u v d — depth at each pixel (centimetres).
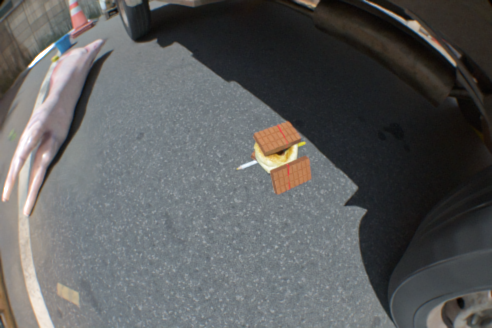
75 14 137.5
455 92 25.8
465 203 12.1
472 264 7.9
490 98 9.0
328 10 40.0
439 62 25.1
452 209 14.3
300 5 49.9
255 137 44.8
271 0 57.3
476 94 13.4
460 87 24.3
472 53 12.9
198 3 34.1
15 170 33.0
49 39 170.2
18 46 118.6
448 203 16.1
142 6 72.7
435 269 13.2
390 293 23.6
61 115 49.8
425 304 15.5
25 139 36.0
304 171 44.4
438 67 25.4
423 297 15.6
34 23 119.6
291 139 44.2
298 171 43.8
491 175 9.4
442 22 15.2
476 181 11.9
